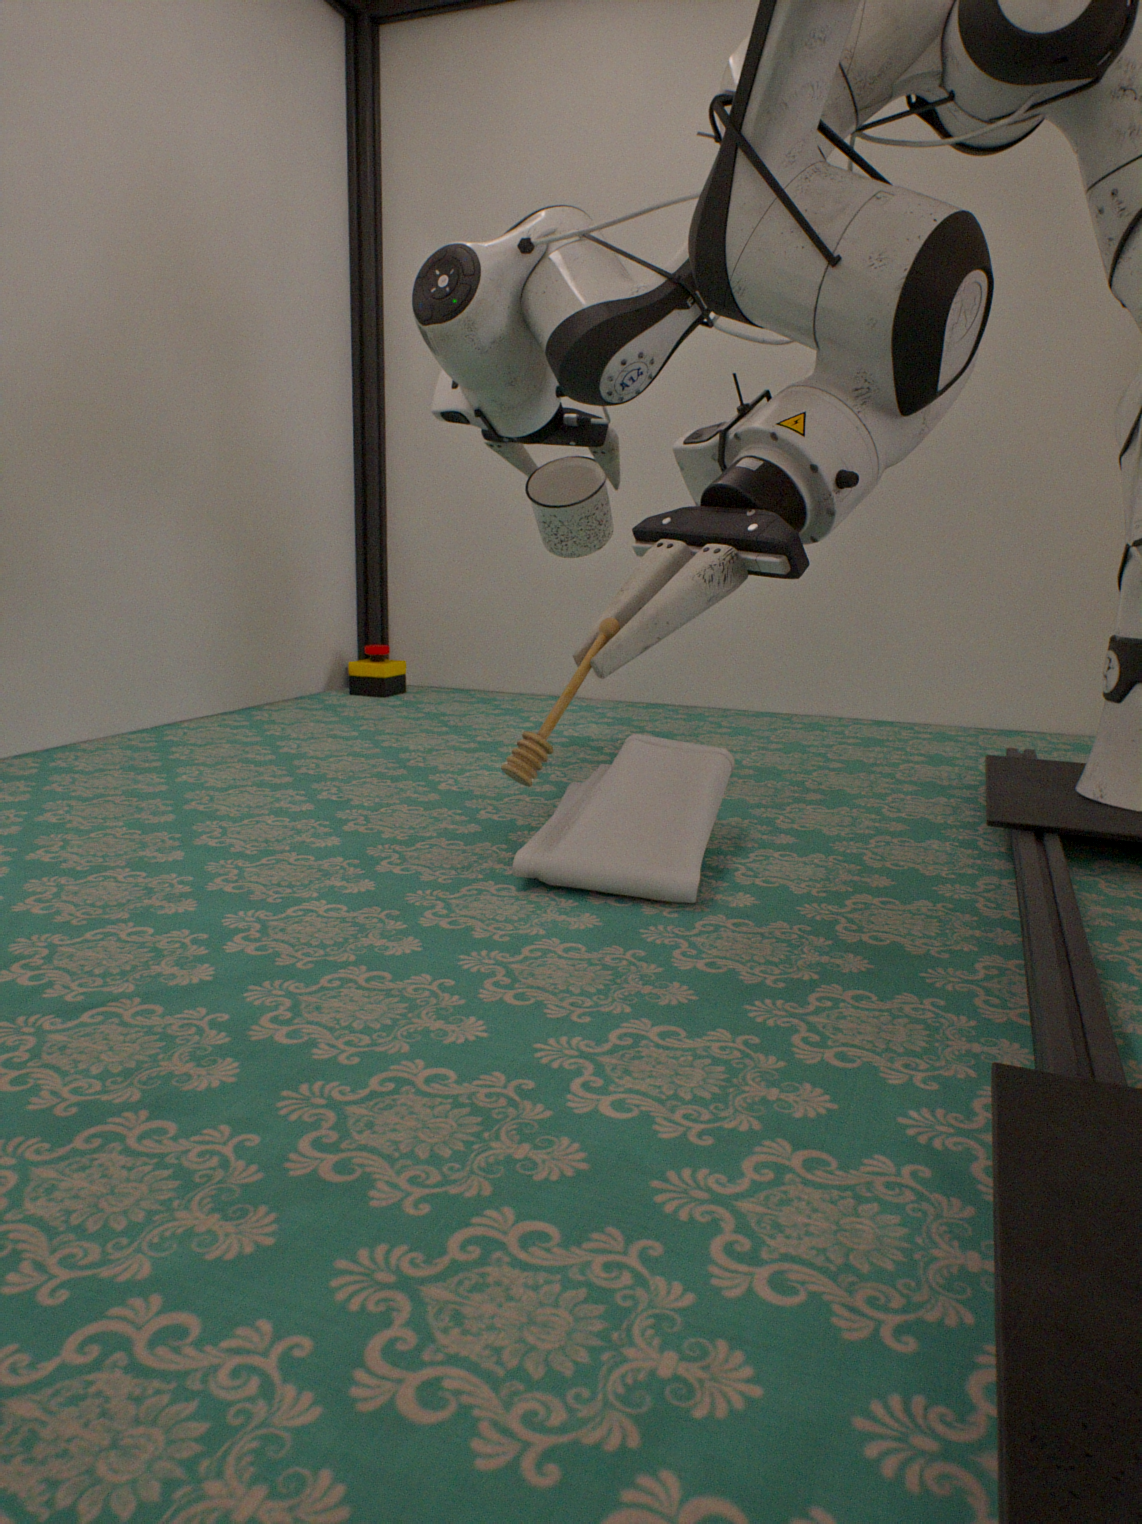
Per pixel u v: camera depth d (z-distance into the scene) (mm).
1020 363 1388
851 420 626
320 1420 292
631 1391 304
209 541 1430
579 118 1540
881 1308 340
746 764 1201
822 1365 316
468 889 745
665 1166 416
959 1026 544
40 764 1126
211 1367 310
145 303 1285
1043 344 1374
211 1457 280
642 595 619
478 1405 298
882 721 1529
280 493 1564
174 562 1371
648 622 591
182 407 1359
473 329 858
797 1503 270
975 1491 274
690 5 1457
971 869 817
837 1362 317
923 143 847
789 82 563
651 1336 326
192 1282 345
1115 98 780
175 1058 494
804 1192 401
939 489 1451
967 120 843
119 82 1218
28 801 968
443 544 1745
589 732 1389
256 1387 303
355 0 1561
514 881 765
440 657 1785
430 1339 323
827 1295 345
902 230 563
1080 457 1382
